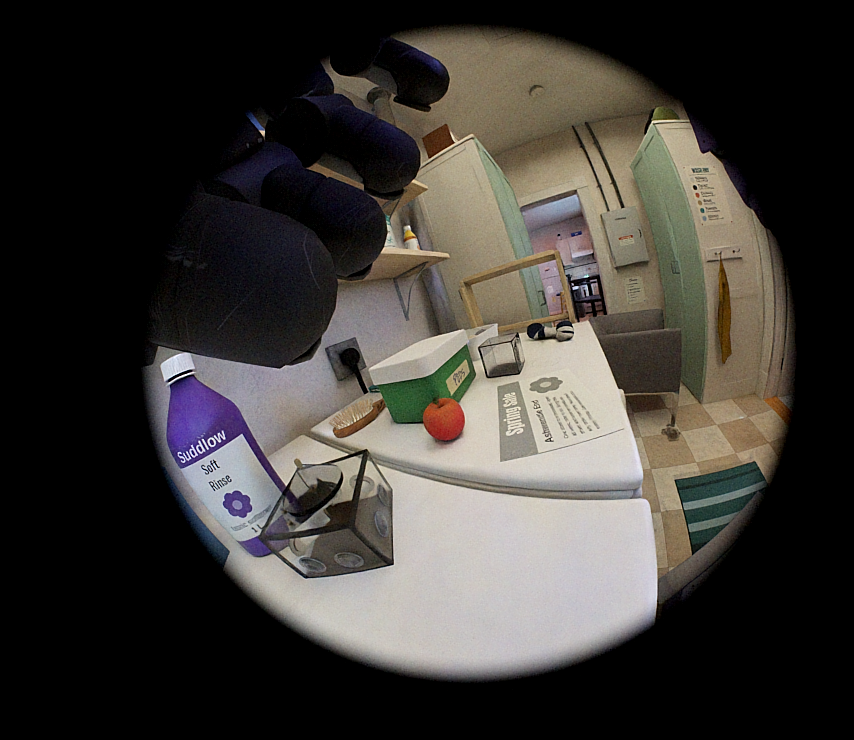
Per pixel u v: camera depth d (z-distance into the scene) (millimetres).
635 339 1102
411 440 318
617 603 57
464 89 887
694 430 944
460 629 68
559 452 206
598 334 1454
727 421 817
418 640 61
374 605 86
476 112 1161
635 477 141
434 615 80
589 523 120
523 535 131
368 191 58
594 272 5347
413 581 108
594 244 1845
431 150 1047
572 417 253
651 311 1432
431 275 1031
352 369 680
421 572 115
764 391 684
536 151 1695
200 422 102
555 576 91
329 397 614
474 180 953
